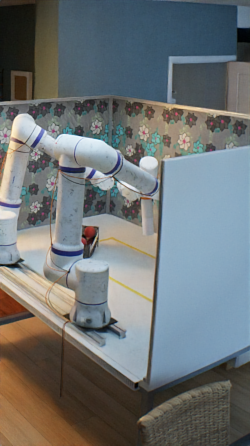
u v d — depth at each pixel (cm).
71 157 263.4
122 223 415.0
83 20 461.3
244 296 235.5
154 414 186.8
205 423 201.4
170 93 516.6
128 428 302.4
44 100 400.9
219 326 229.2
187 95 614.4
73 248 266.1
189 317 218.8
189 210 212.1
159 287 208.3
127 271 327.5
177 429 190.5
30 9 583.0
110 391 340.5
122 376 222.9
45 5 463.9
